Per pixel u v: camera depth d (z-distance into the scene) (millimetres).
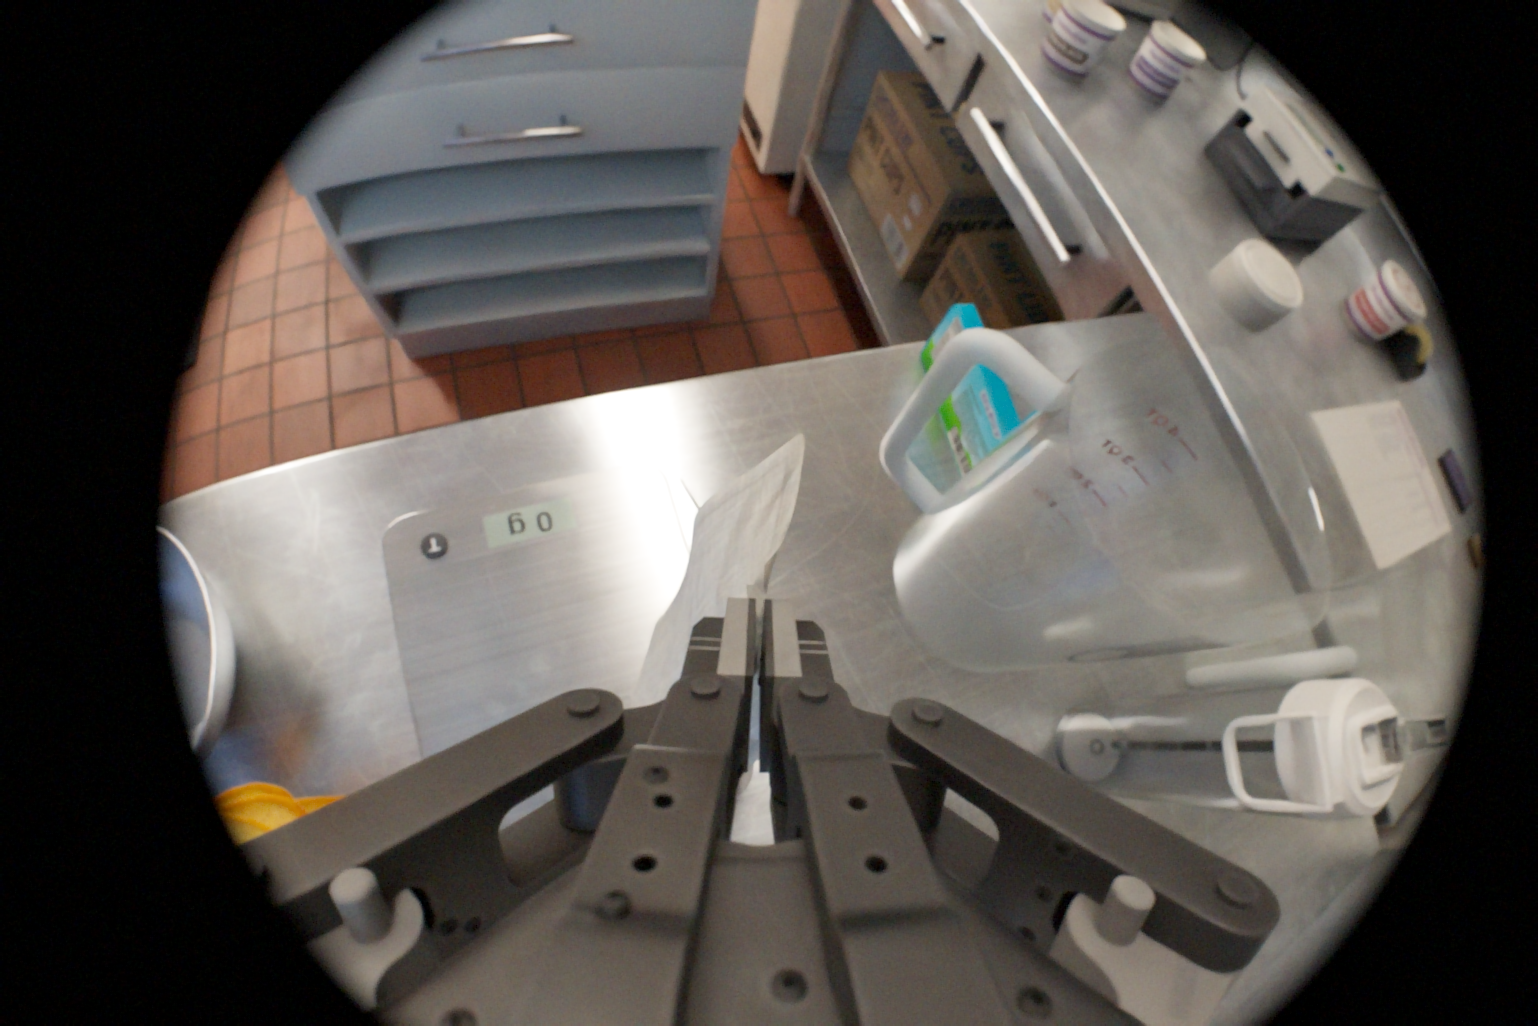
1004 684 461
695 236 1264
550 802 91
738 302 1587
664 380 1461
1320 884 477
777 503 163
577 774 83
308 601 356
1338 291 807
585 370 1417
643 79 824
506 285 1288
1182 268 695
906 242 1387
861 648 441
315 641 350
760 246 1666
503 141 845
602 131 890
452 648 356
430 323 1215
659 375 1462
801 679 100
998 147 814
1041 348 583
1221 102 924
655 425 456
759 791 393
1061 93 764
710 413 471
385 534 366
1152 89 811
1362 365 757
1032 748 450
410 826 60
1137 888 62
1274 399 663
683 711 88
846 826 63
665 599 399
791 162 1648
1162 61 764
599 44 747
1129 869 65
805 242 1712
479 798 66
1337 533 623
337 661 350
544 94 794
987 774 81
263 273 1277
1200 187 780
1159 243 699
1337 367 732
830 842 61
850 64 1384
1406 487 688
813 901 60
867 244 1477
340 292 1318
